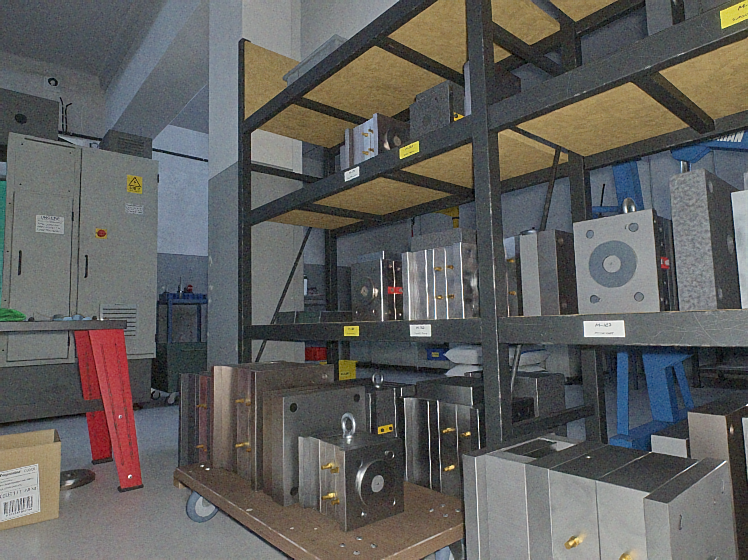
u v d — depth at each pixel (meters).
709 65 0.929
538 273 1.117
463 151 1.364
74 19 3.836
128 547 1.231
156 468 1.925
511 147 1.342
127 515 1.443
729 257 0.879
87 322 1.705
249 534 1.290
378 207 1.994
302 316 1.904
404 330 1.312
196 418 1.700
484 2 1.158
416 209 1.973
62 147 3.145
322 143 2.404
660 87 0.955
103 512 1.472
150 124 4.449
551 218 5.575
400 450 1.042
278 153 2.394
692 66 0.931
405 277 1.375
